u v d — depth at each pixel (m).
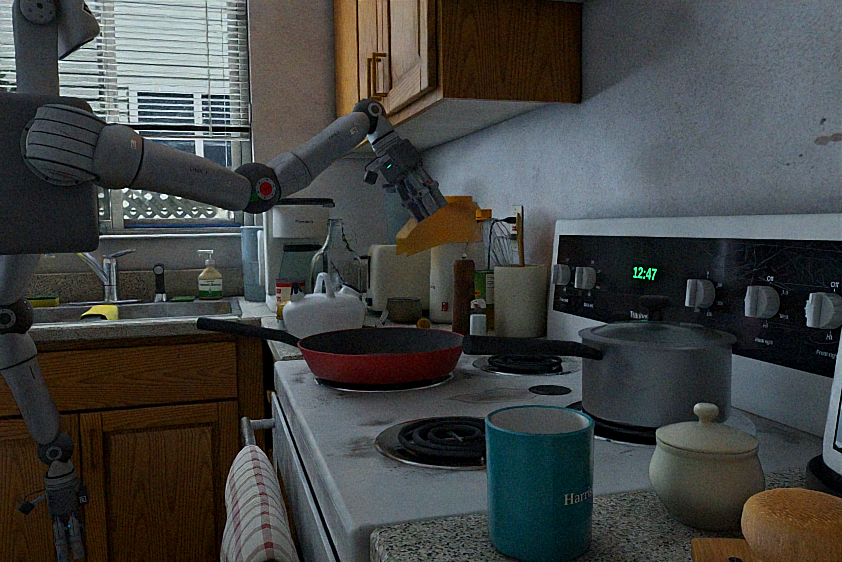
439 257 1.693
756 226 0.903
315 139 1.393
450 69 1.361
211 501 1.907
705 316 0.984
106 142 1.100
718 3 1.050
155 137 2.394
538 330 1.481
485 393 1.023
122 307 2.211
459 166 2.175
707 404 0.569
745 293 0.913
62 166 1.068
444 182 2.322
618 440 0.786
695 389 0.784
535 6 1.401
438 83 1.380
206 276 2.320
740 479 0.532
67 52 1.319
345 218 2.566
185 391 1.868
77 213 1.203
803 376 0.817
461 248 1.672
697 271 1.006
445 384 1.084
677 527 0.556
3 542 1.768
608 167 1.357
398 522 0.586
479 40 1.373
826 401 0.786
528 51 1.404
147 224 2.498
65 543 1.527
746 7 0.996
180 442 1.873
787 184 0.936
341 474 0.699
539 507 0.492
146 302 2.276
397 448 0.773
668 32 1.166
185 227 2.507
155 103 2.400
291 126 2.489
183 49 2.422
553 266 1.365
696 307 0.975
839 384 0.588
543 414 0.563
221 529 1.925
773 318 0.865
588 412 0.858
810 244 0.819
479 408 0.941
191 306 2.281
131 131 1.144
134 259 2.372
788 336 0.841
